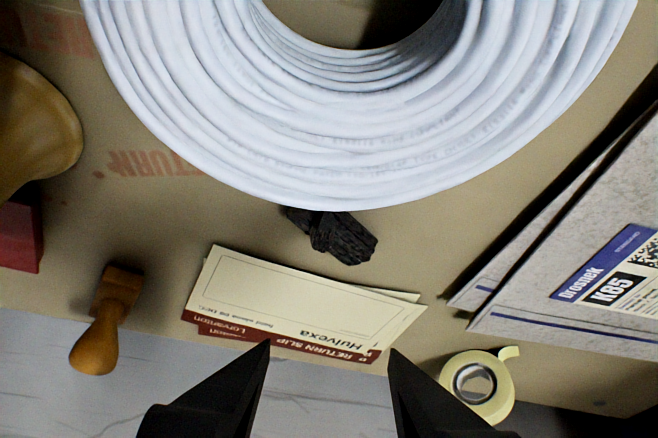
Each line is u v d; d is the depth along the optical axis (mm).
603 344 374
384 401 557
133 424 473
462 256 332
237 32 164
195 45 163
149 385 498
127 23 159
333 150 199
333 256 339
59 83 246
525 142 186
